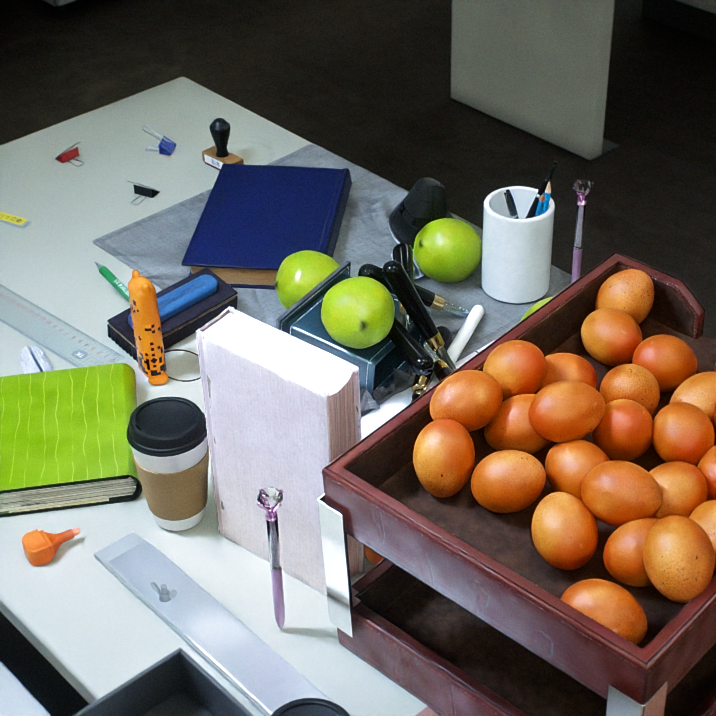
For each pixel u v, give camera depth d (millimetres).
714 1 3675
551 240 1435
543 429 991
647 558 884
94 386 1315
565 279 1489
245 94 3559
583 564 940
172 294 1418
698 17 3747
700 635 879
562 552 931
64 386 1316
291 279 1407
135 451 1148
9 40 3857
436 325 1431
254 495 1132
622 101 3478
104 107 1843
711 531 921
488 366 1047
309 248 1503
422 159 3267
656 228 3002
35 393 1309
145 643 1101
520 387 1035
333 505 995
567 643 877
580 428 989
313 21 3911
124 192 1664
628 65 3640
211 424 1123
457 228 1449
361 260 1532
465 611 1102
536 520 947
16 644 1785
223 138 1673
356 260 1532
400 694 1054
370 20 3907
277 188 1606
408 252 1404
